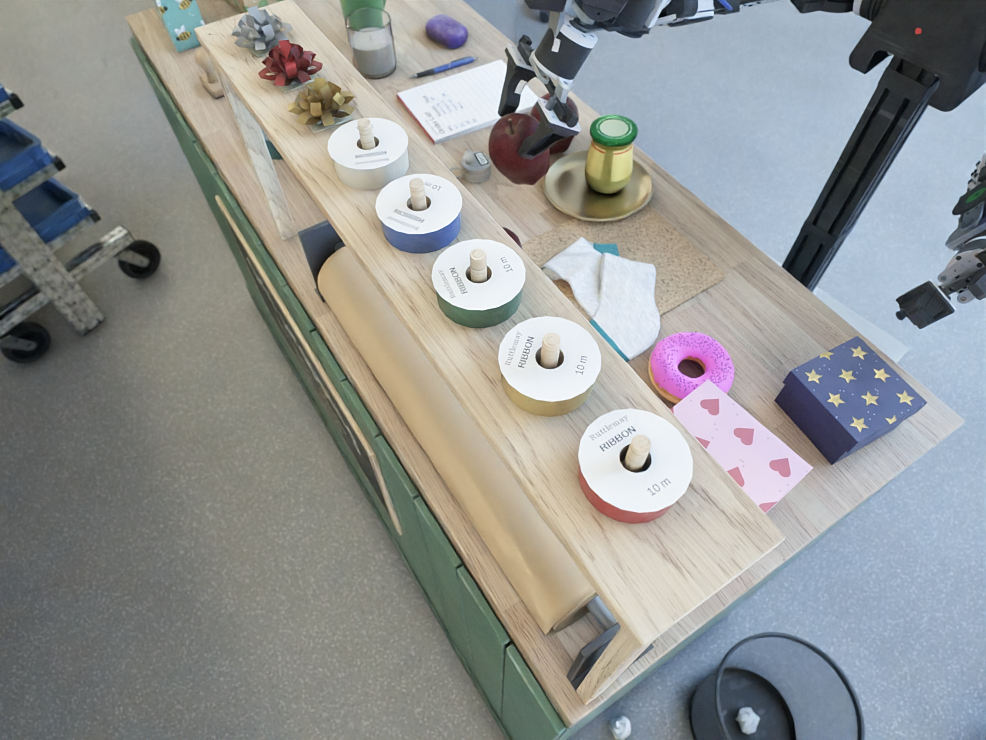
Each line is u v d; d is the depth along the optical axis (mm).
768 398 819
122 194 2342
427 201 537
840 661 1481
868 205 2292
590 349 448
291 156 597
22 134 1681
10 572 1601
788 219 2256
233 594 1569
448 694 1448
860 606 1547
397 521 1159
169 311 2047
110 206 2308
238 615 1542
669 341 825
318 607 1552
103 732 1410
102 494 1712
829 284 2094
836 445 747
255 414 1842
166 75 1206
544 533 606
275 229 986
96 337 1993
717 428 681
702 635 1513
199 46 1257
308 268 942
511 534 616
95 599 1564
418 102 1142
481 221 550
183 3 1190
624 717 1395
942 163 2412
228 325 2015
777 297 908
